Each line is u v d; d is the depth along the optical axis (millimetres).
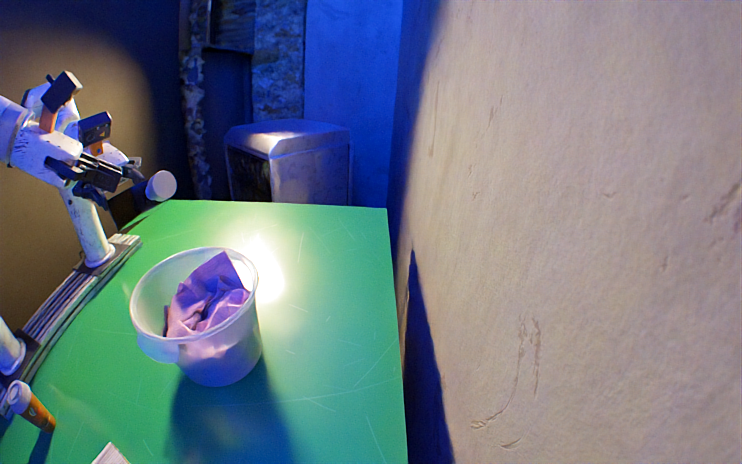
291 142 1410
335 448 373
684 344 94
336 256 854
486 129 454
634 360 136
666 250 123
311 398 452
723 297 70
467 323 502
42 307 411
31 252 500
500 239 399
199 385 432
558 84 242
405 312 1233
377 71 2212
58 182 189
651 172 136
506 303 363
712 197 82
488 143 447
